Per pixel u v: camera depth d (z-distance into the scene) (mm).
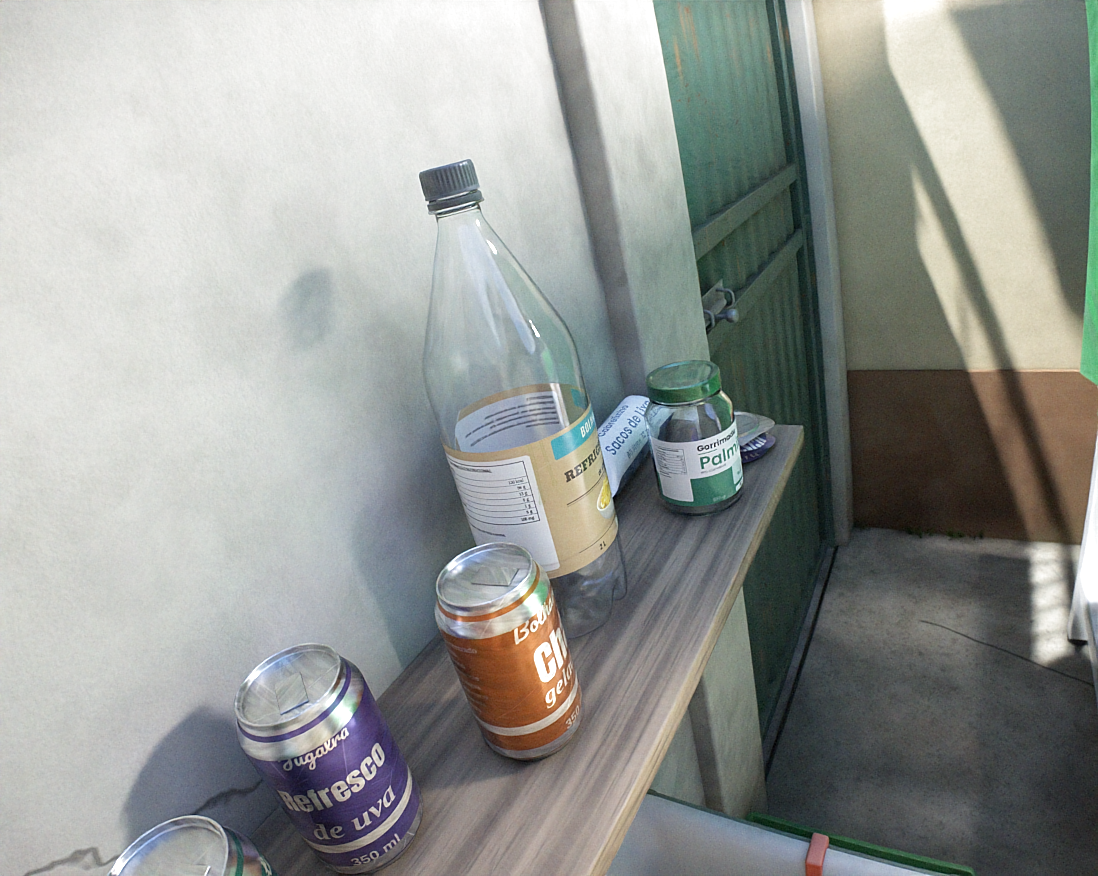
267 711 298
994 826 1152
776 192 1391
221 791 356
